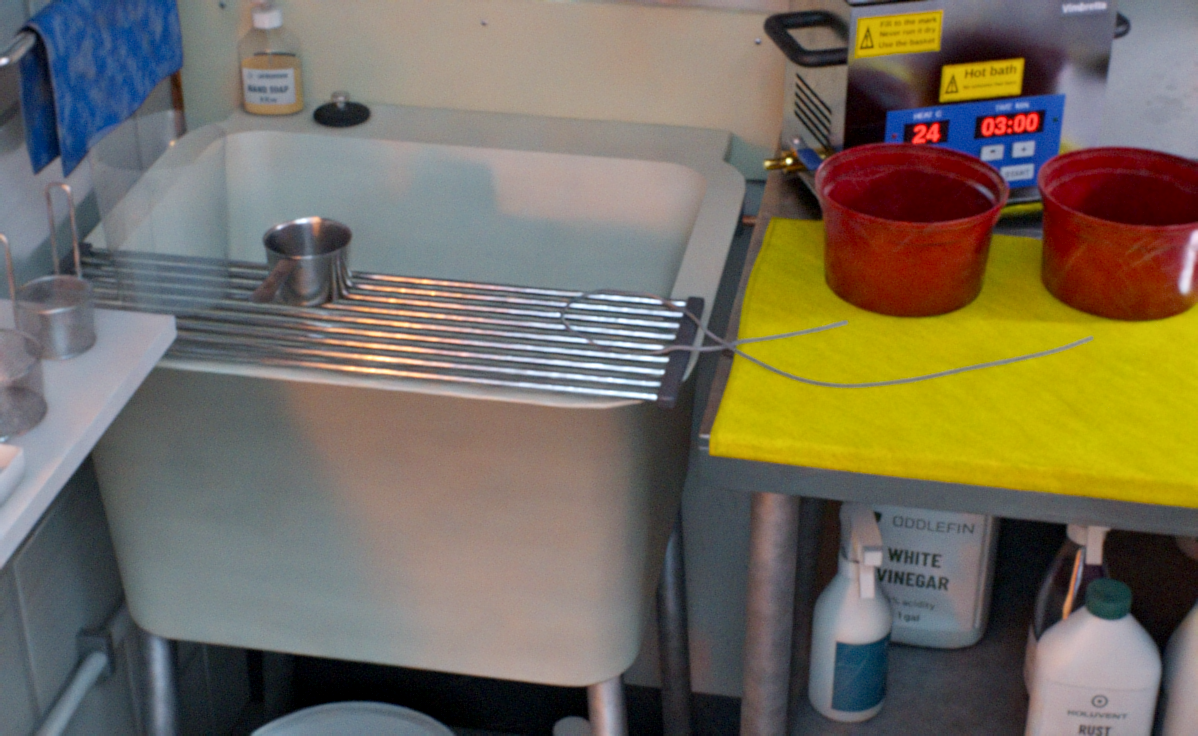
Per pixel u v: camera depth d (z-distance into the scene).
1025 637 1.962
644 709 2.579
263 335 1.729
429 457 1.743
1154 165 1.822
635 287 2.135
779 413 1.612
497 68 2.156
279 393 1.734
